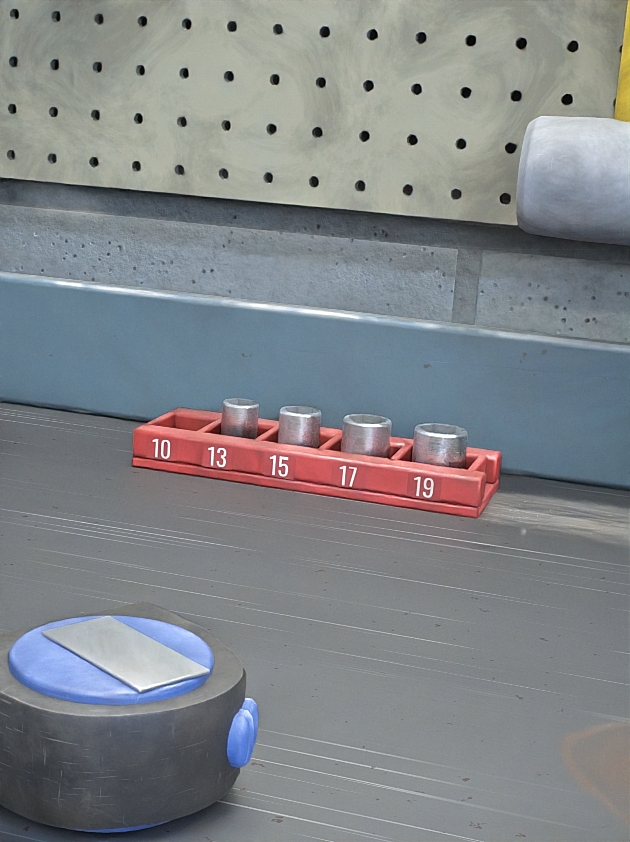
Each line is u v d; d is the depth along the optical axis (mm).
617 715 438
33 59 760
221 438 678
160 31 736
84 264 802
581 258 721
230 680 356
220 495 650
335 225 756
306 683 445
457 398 727
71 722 331
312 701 432
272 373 754
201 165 744
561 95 683
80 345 785
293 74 720
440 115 702
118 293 772
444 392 729
